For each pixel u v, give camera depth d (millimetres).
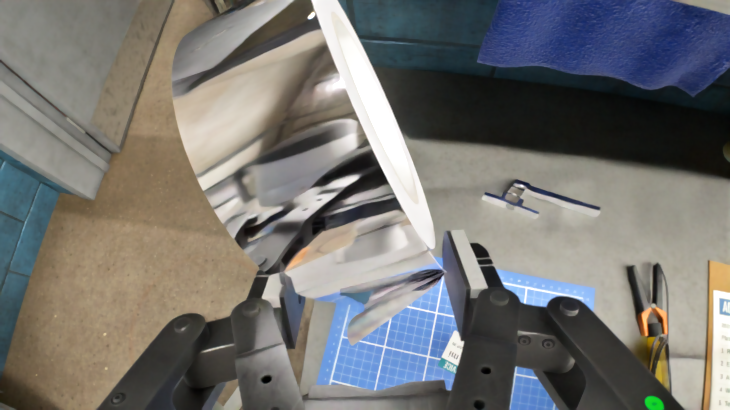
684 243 455
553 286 446
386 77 573
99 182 1548
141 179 1551
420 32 507
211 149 96
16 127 1113
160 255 1425
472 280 117
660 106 531
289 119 91
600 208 459
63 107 1264
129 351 1299
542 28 335
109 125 1513
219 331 108
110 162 1594
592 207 460
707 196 475
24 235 1382
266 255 107
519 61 378
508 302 105
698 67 337
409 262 121
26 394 1249
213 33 103
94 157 1486
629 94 540
